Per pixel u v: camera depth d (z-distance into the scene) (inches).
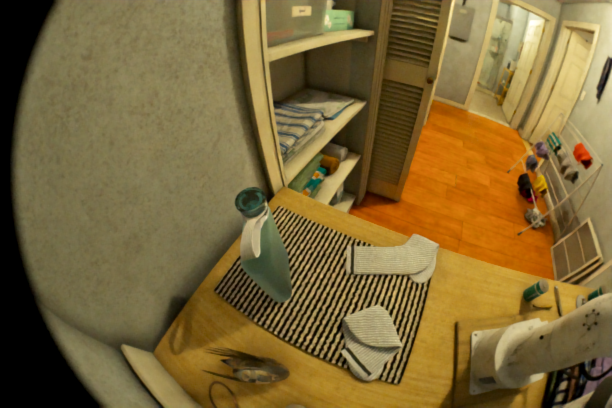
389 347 10.83
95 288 3.87
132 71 5.32
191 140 10.44
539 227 61.16
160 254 9.32
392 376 9.37
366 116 44.60
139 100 6.31
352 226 18.38
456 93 127.17
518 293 13.48
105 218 5.32
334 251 16.26
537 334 6.39
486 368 7.75
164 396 3.31
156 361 6.00
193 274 12.47
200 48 8.60
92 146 4.22
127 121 5.98
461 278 15.02
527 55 103.20
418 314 12.76
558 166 67.62
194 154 10.96
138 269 7.48
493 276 14.99
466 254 53.89
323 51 38.76
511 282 14.38
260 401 7.05
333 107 37.10
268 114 16.06
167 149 8.91
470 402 7.04
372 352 10.45
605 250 28.88
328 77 42.17
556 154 56.28
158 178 8.70
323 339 11.12
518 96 114.34
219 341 9.58
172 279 10.35
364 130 47.02
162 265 9.48
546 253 52.54
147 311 7.69
